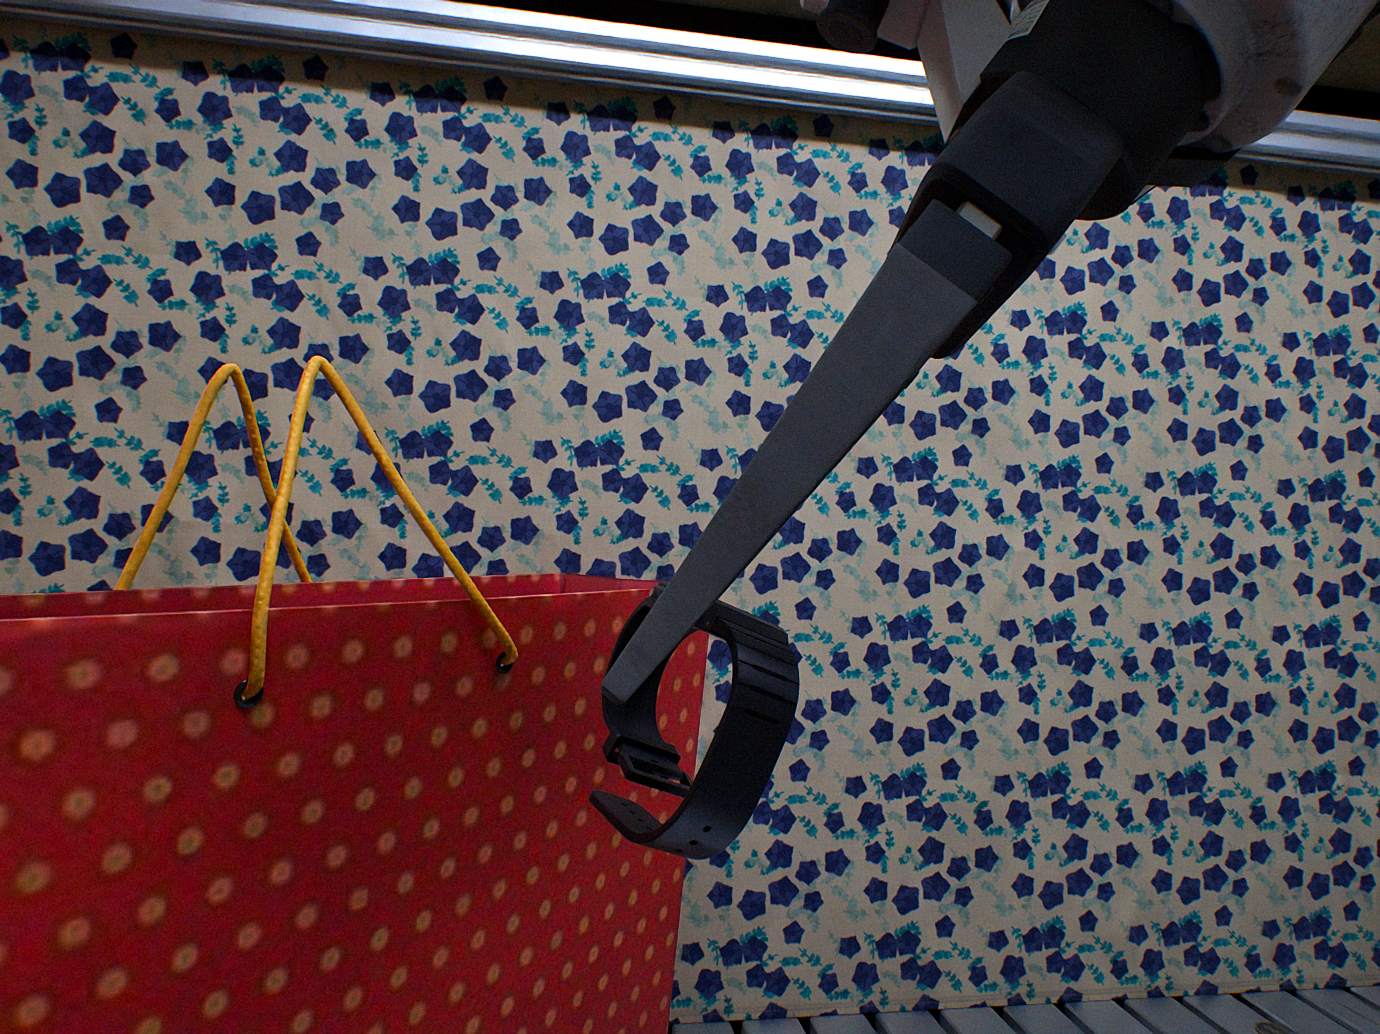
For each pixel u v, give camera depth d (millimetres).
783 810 646
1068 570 683
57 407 568
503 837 374
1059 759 682
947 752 667
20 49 564
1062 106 208
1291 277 714
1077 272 684
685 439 634
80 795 250
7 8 554
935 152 665
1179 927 698
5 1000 237
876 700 658
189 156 581
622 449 627
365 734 316
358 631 310
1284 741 714
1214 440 703
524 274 616
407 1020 340
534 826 389
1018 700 676
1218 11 217
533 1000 398
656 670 270
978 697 671
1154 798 695
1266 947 711
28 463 565
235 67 585
